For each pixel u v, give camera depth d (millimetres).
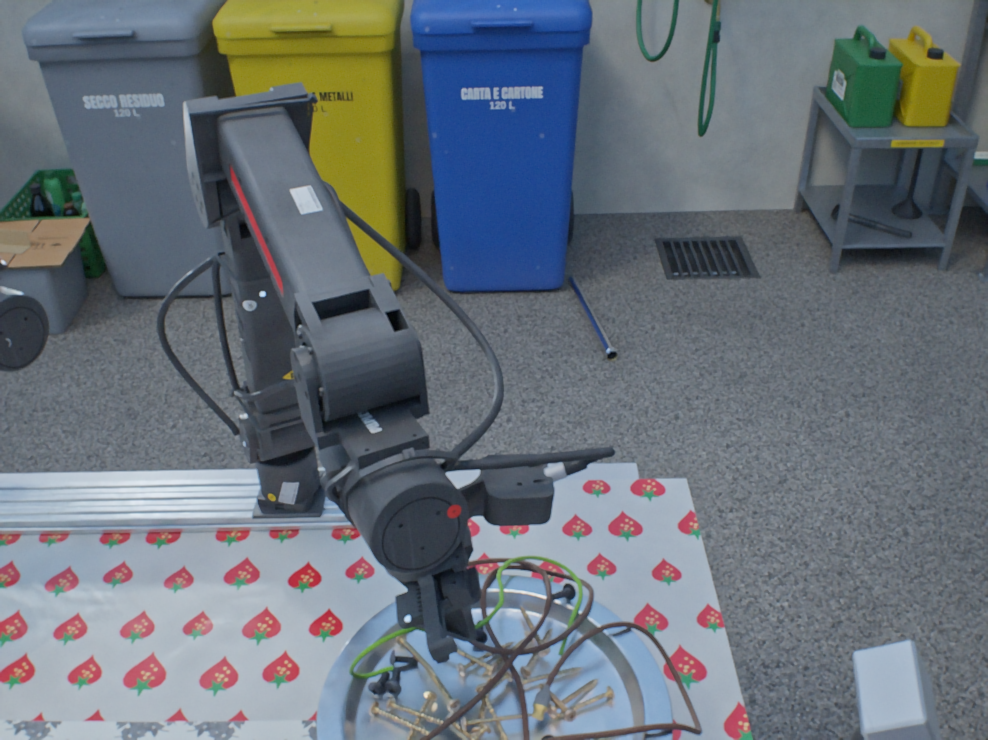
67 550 1015
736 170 3515
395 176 2911
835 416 2590
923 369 2754
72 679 882
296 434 943
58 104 2748
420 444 592
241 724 838
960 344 2852
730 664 879
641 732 692
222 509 1030
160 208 2948
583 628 784
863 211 3351
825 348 2851
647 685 729
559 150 2831
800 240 3396
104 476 1114
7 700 863
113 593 965
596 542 1005
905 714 390
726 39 3257
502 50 2655
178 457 2514
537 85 2714
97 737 829
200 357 2887
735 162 3498
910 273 3193
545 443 2523
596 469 1103
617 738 709
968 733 1803
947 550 2187
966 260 3257
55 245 2942
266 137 695
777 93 3359
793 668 1939
